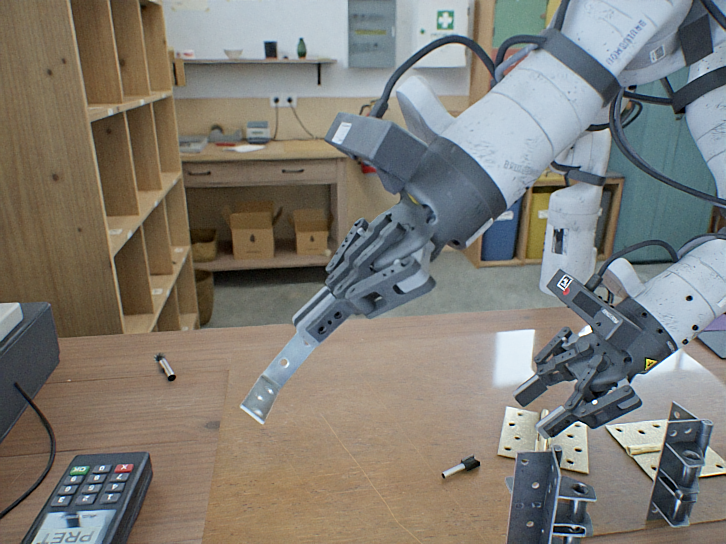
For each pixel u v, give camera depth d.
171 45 3.450
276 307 3.243
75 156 1.402
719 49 0.604
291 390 0.801
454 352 0.904
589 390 0.595
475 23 3.618
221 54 3.508
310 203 3.923
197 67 3.514
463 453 0.672
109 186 1.817
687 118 0.630
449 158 0.383
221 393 0.798
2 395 0.701
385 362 0.875
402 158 0.332
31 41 1.300
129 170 1.808
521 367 0.860
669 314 0.575
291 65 3.589
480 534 0.558
